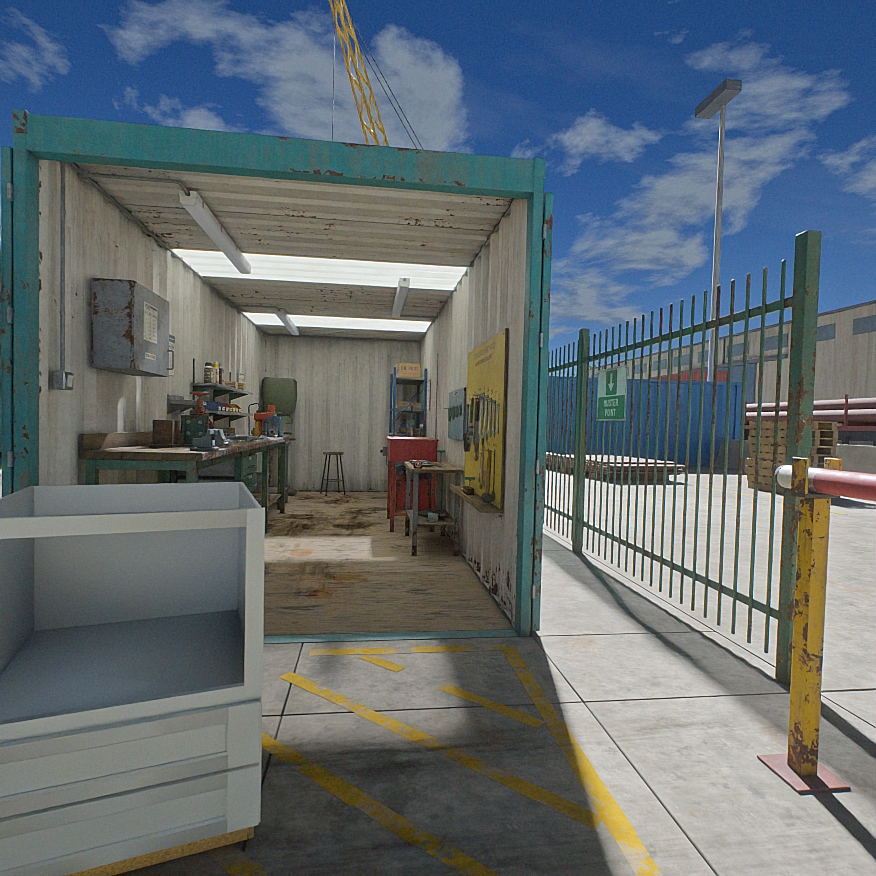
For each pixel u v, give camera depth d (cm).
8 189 245.7
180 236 398.8
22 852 114.8
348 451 855.8
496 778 170.3
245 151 260.0
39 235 258.3
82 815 118.0
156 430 350.2
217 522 128.6
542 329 282.5
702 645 280.3
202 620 176.1
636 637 288.8
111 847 120.6
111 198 322.9
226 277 505.5
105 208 328.8
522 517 285.4
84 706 122.4
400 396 863.3
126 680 134.9
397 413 864.0
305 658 253.2
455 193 310.3
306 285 532.7
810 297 233.2
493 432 344.5
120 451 300.6
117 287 308.8
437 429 646.5
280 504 641.7
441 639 279.5
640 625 306.6
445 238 385.9
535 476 287.0
